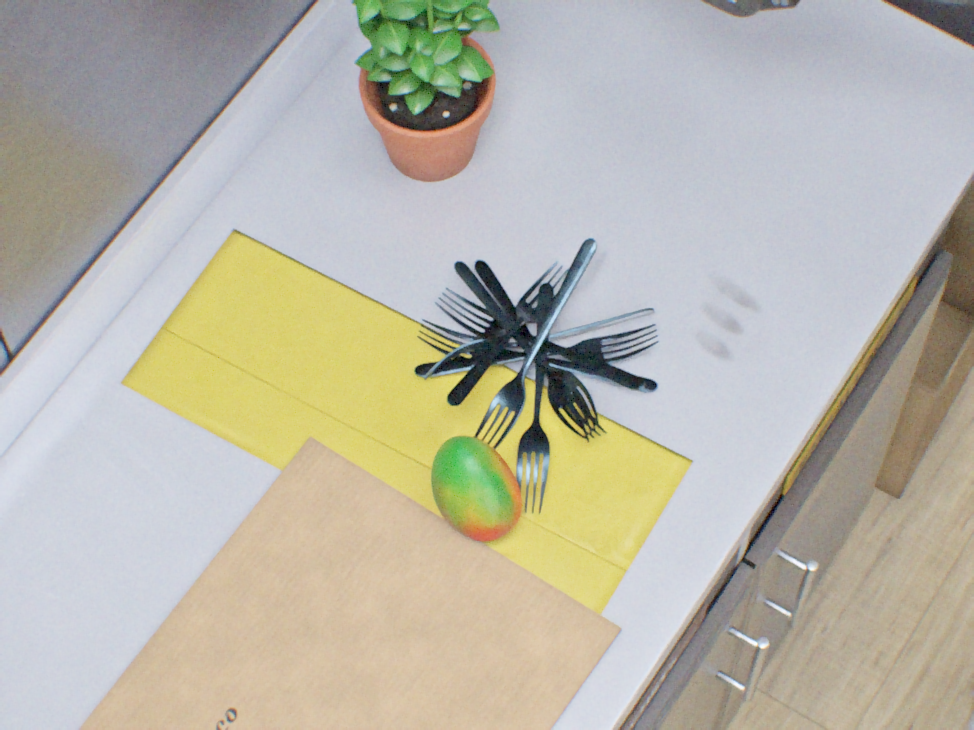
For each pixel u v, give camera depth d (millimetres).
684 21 1981
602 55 1964
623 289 1853
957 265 2896
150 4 1650
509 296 1850
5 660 1700
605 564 1739
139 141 1751
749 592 2132
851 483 2421
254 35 1837
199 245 1873
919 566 2812
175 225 1853
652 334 1834
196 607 1717
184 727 1671
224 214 1887
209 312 1842
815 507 2219
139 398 1806
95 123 1671
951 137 1925
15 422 1771
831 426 2133
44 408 1802
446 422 1795
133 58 1671
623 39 1972
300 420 1797
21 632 1711
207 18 1745
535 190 1898
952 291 2953
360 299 1848
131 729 1670
